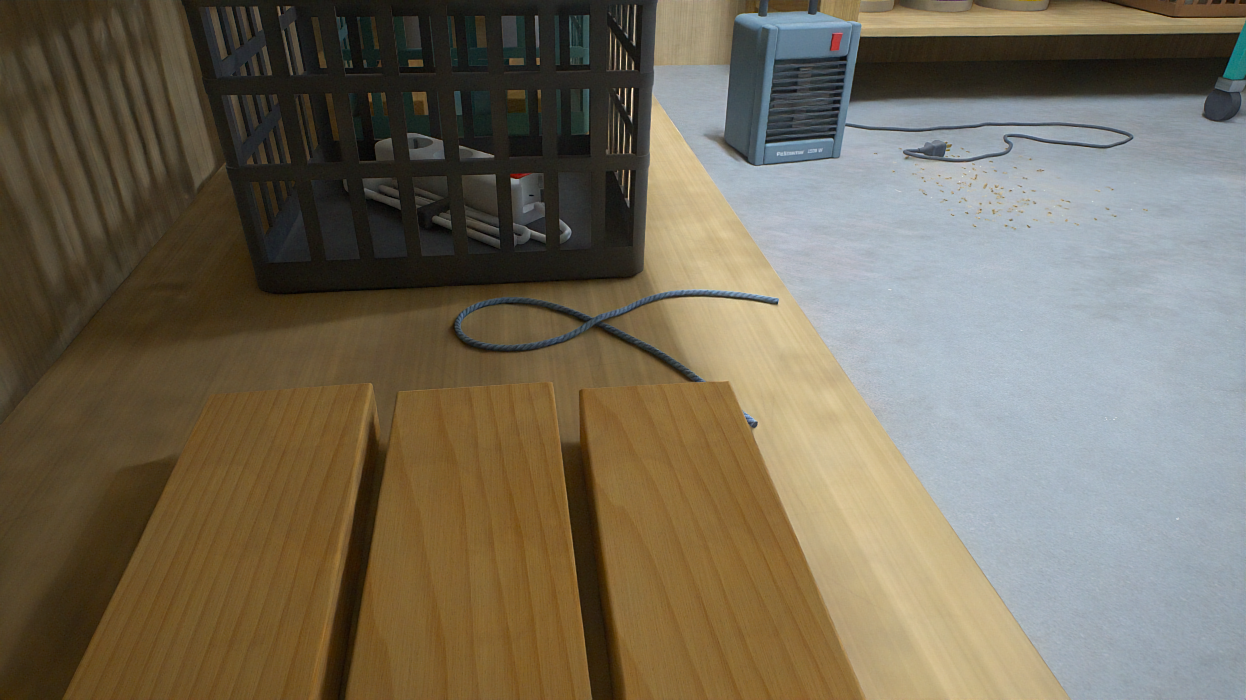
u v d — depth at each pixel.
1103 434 0.782
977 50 2.247
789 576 0.338
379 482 0.441
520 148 0.896
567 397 0.513
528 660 0.301
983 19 1.793
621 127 0.734
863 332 0.945
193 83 0.876
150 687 0.289
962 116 1.761
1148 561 0.640
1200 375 0.876
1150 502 0.700
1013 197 1.337
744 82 1.437
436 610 0.320
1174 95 1.955
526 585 0.332
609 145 0.818
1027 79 2.076
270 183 0.835
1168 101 1.904
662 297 0.627
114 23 0.703
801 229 1.206
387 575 0.335
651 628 0.314
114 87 0.697
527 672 0.296
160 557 0.342
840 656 0.305
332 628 0.322
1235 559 0.644
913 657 0.349
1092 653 0.564
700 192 0.833
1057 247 1.164
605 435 0.419
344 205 0.775
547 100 0.570
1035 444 0.767
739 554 0.349
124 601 0.321
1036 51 2.273
